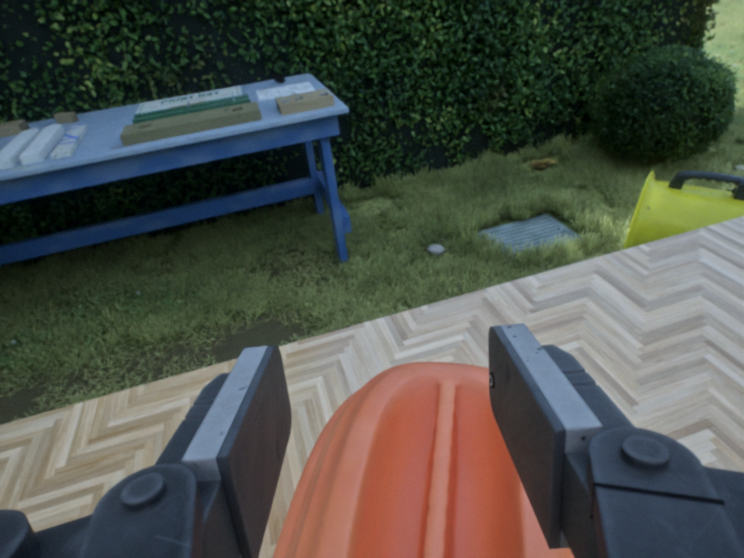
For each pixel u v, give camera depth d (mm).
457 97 2707
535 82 2763
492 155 2856
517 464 84
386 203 2673
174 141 1605
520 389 77
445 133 2785
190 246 2474
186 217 2366
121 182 2401
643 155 2528
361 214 2573
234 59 2258
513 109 2822
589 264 797
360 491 327
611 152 2823
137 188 2412
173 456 71
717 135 2353
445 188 2664
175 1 2062
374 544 319
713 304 684
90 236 2271
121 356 1810
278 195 2453
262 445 80
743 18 5704
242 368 87
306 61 2315
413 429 395
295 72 2374
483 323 703
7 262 2219
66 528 59
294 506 393
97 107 2193
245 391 79
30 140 1730
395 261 2120
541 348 83
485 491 349
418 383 406
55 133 1756
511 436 86
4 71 2014
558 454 63
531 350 83
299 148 2597
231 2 2128
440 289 1904
